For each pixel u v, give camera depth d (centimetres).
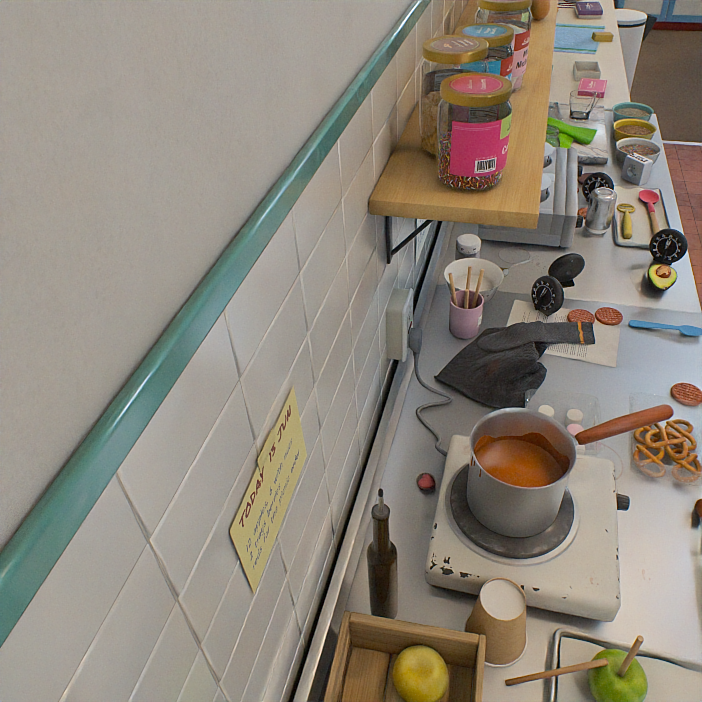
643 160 184.2
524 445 97.8
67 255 31.1
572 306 146.3
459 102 78.6
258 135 51.0
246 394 53.9
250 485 56.8
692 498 106.0
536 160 92.4
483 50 85.0
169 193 39.3
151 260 38.4
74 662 34.7
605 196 160.9
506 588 84.7
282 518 67.4
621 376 128.5
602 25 311.9
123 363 37.0
